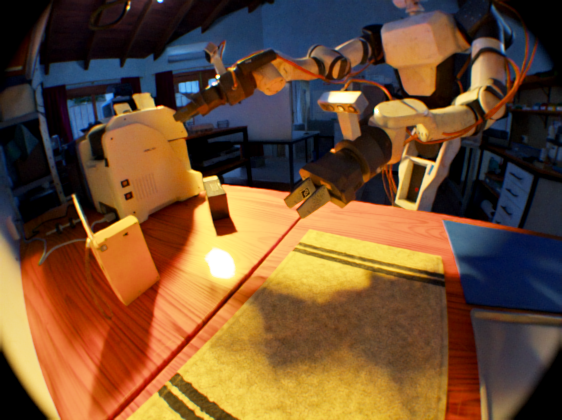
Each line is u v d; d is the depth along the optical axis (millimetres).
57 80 1987
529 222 928
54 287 305
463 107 342
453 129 354
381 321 255
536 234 359
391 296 292
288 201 377
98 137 489
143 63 3326
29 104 596
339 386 184
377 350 217
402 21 454
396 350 211
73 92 2304
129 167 488
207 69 3835
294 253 412
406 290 297
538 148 1142
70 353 189
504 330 185
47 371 150
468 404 125
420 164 681
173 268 387
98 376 173
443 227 456
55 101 2051
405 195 761
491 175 1607
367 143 346
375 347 221
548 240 322
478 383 141
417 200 667
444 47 389
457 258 346
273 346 238
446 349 193
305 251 416
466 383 148
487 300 241
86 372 172
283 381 195
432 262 346
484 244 368
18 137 551
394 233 455
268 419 156
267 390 186
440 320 234
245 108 2362
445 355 186
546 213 833
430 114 334
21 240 483
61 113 2210
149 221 580
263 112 2292
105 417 129
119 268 280
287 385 191
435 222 481
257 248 441
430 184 636
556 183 736
